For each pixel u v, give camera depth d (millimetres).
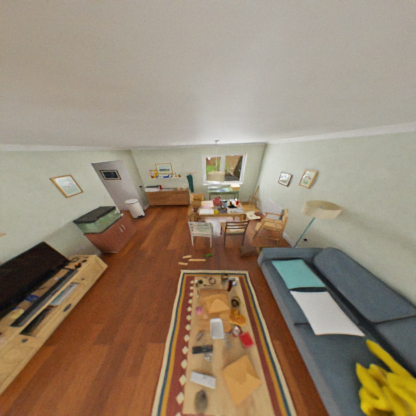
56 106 369
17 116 445
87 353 1278
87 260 1886
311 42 178
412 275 1046
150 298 1733
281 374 1109
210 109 457
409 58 221
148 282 1948
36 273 1451
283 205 2788
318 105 463
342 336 1062
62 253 1892
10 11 125
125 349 1293
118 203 4263
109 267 2232
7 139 989
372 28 160
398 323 969
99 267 2028
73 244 2050
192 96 340
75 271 1676
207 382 879
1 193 1349
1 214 1345
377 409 753
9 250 1390
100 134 933
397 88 343
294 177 2409
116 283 1952
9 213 1399
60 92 288
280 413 948
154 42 167
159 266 2211
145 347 1300
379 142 1217
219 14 136
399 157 1094
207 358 985
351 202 1470
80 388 1087
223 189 4185
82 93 297
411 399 720
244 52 191
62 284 1518
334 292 1477
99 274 2014
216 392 850
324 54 202
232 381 852
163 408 984
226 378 868
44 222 1696
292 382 1074
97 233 2163
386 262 1197
